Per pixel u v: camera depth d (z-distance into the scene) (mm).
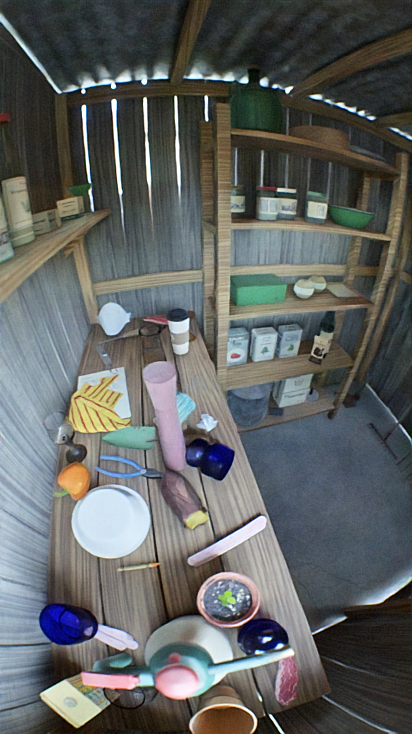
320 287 1202
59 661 195
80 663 205
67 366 831
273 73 599
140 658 239
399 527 1007
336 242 1256
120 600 341
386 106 624
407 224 1204
